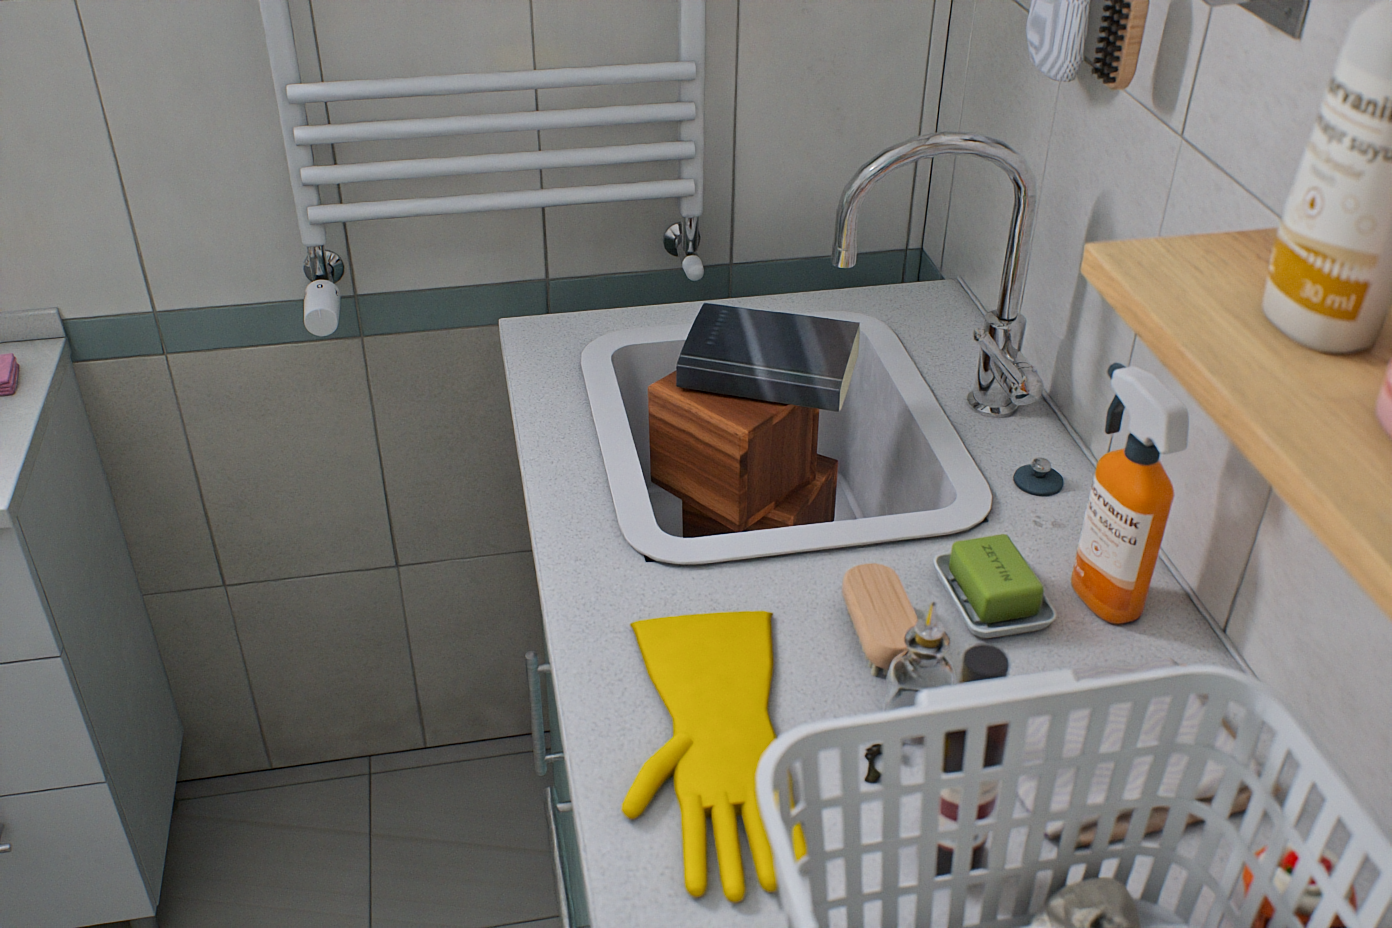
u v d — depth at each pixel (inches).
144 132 63.57
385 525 79.38
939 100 70.80
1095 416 56.81
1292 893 33.95
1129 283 36.97
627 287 73.29
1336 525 28.88
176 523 76.53
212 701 84.68
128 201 65.33
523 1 63.42
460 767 89.37
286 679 84.79
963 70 66.91
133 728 73.80
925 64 69.12
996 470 56.63
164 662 82.15
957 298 68.46
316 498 77.35
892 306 67.73
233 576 79.41
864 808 42.20
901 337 65.30
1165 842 37.84
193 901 80.80
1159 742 36.08
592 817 41.81
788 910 32.01
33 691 63.73
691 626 48.20
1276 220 42.98
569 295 72.89
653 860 40.54
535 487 55.37
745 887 39.80
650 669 46.58
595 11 64.35
